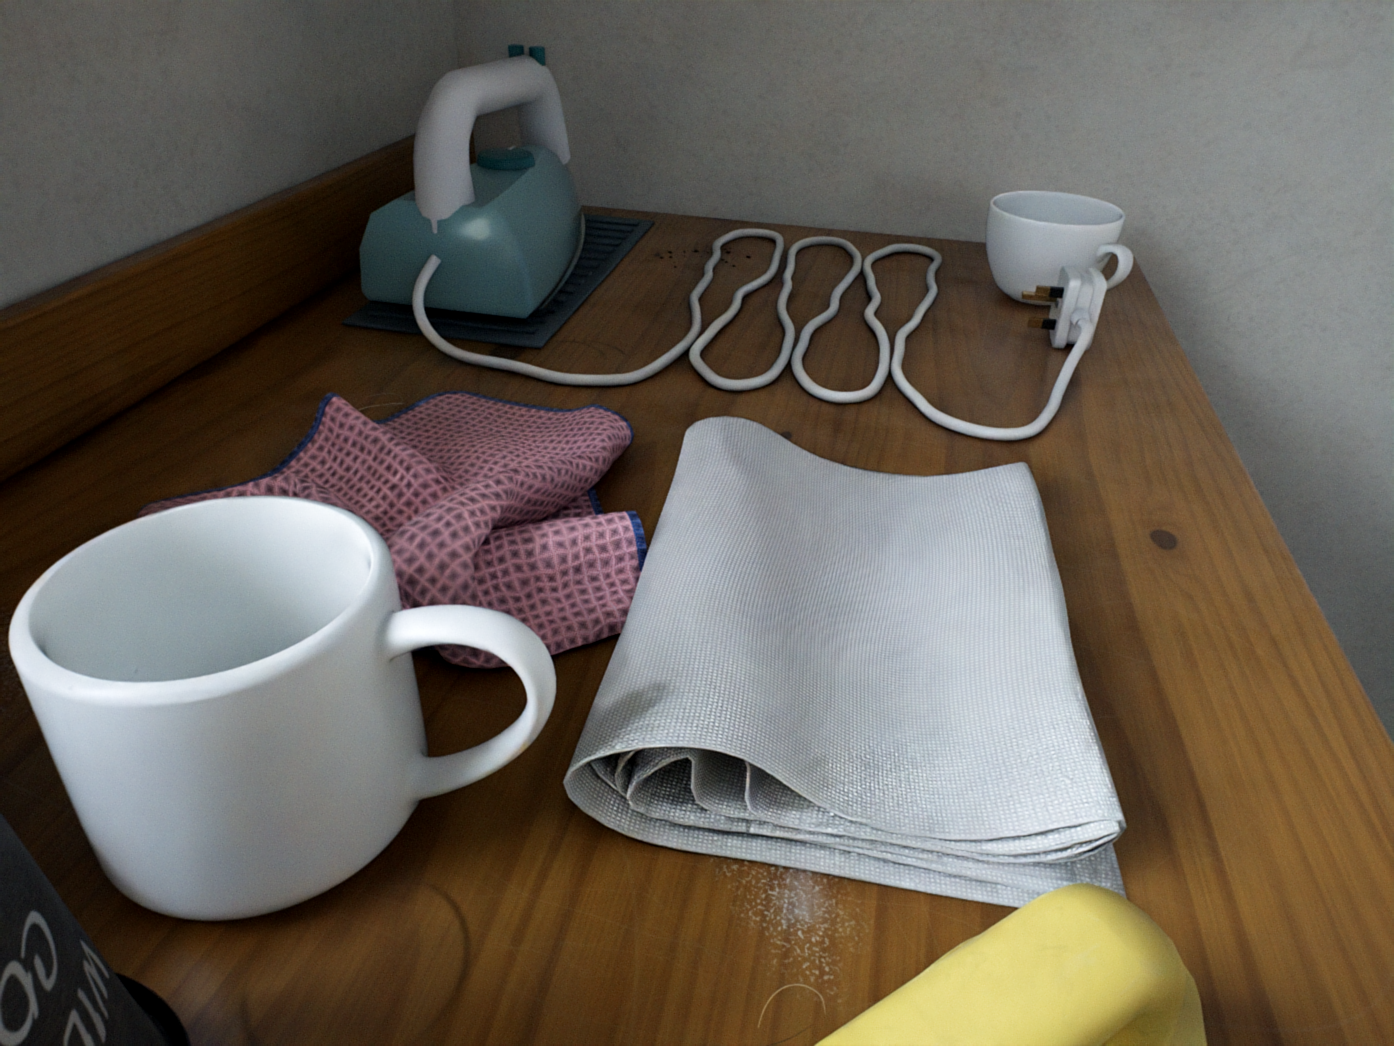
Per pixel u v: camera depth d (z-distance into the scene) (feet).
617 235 2.720
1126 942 0.633
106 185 1.740
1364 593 3.268
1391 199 2.655
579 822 1.031
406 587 1.170
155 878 0.861
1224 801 1.090
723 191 2.991
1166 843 1.038
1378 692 3.456
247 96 2.063
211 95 1.961
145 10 1.775
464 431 1.729
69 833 1.003
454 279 2.069
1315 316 2.844
